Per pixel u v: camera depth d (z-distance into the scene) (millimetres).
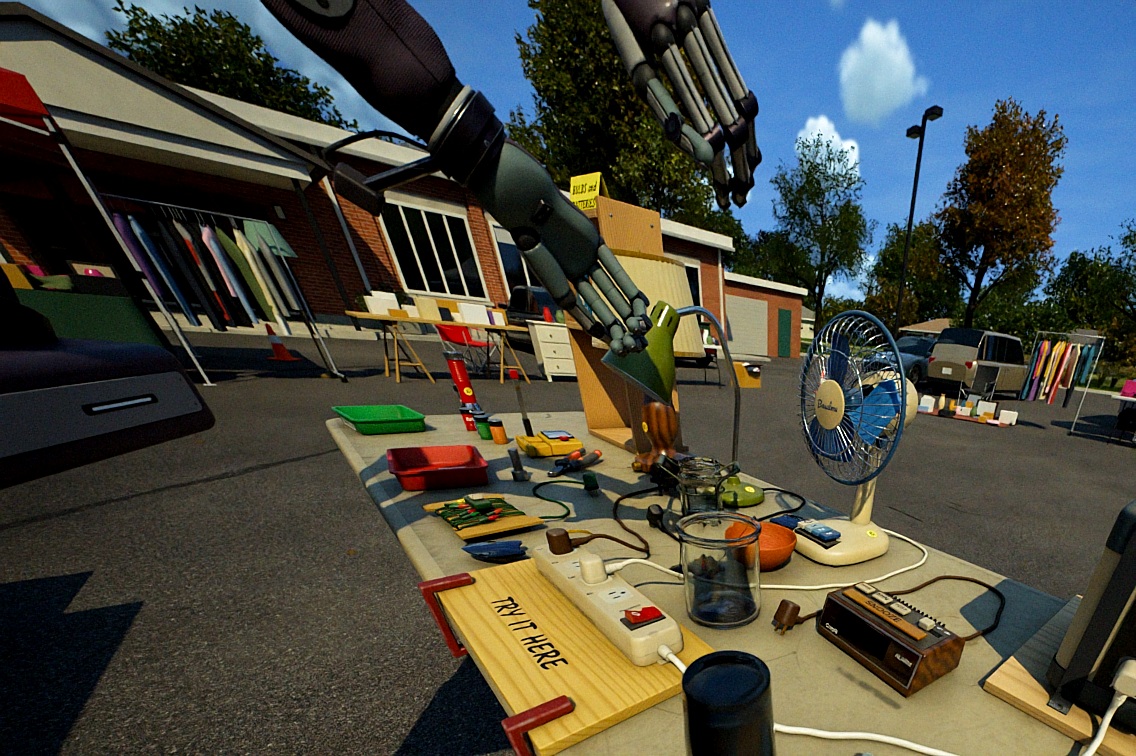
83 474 2604
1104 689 468
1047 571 2794
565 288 443
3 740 1161
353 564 2059
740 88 356
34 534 2009
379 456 1048
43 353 358
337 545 2193
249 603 1742
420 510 812
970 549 2982
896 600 577
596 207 991
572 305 457
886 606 559
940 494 4064
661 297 924
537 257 413
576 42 19616
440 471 887
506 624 525
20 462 327
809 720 463
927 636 510
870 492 818
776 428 6071
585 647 503
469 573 614
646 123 19326
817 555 771
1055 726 485
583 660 484
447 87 323
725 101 351
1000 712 502
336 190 342
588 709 425
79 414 366
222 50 35444
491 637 502
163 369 441
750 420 6407
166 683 1371
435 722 1346
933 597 721
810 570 760
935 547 2950
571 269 444
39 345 376
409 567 2085
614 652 501
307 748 1229
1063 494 4519
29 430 334
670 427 1115
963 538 3148
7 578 1725
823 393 681
